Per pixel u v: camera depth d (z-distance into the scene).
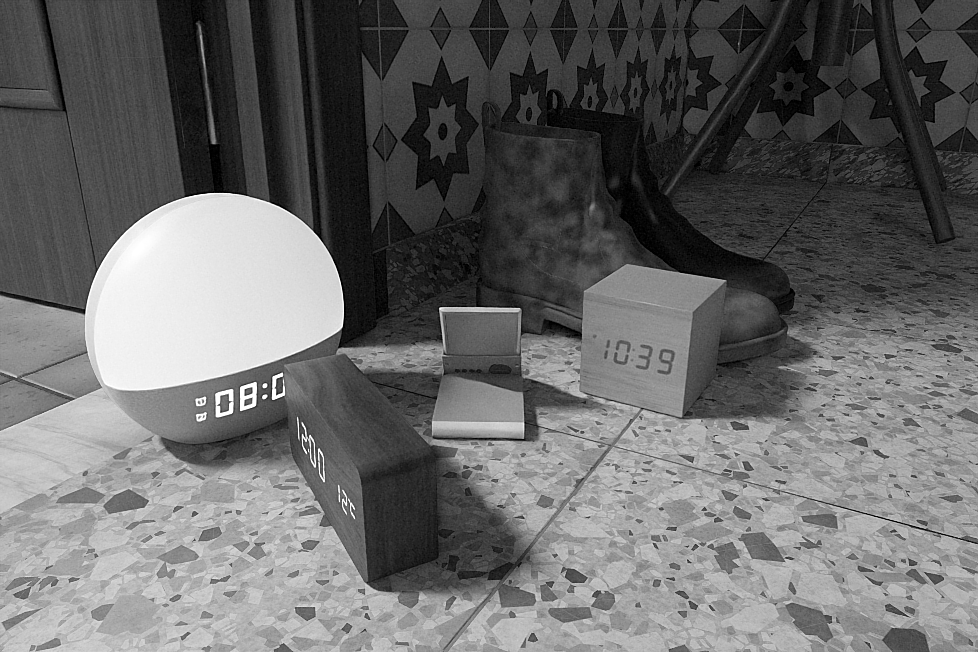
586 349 0.592
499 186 0.693
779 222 1.147
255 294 0.503
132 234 0.486
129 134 0.656
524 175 0.676
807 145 1.449
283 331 0.524
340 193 0.654
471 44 0.815
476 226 0.875
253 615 0.377
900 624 0.373
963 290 0.851
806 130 1.451
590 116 0.861
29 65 0.681
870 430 0.554
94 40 0.638
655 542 0.432
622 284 0.593
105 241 0.715
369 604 0.385
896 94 1.044
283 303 0.520
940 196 1.008
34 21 0.658
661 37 1.352
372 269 0.713
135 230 0.488
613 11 1.140
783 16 1.114
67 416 0.569
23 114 0.705
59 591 0.393
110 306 0.468
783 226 1.124
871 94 1.379
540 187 0.677
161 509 0.460
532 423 0.562
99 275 0.483
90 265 0.735
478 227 0.879
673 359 0.556
